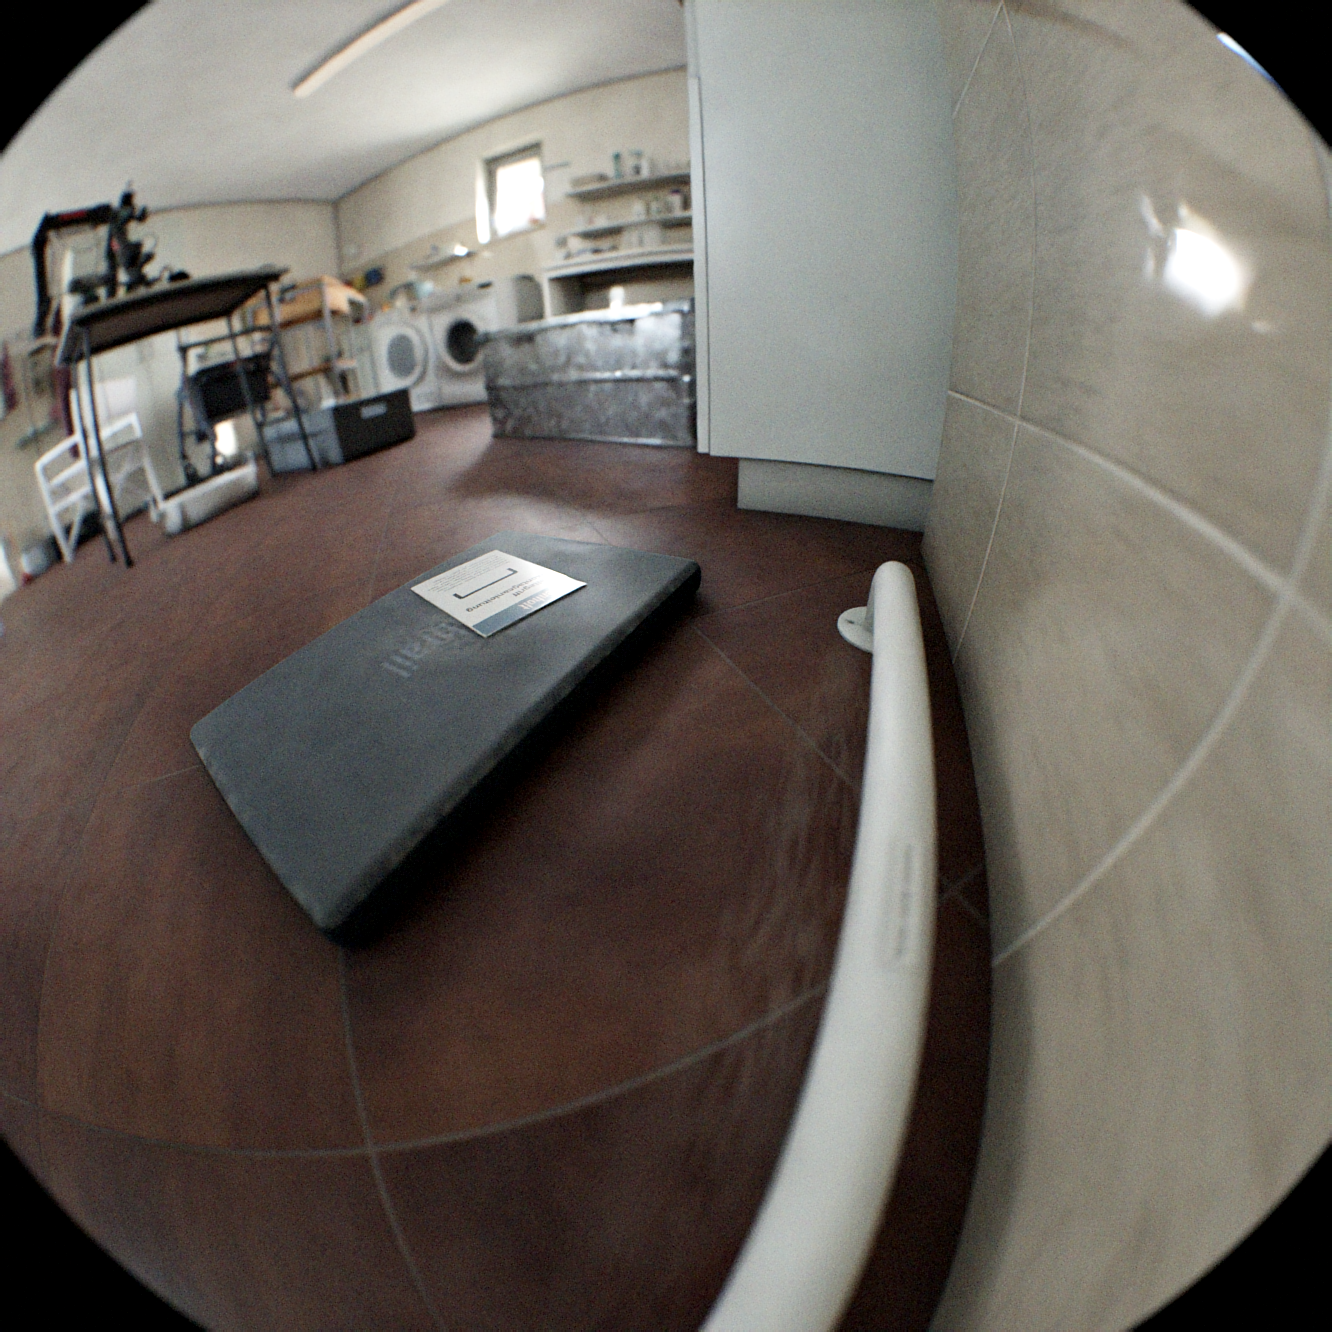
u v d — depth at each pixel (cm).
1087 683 15.4
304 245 260.2
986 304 28.5
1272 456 5.1
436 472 105.6
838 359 51.7
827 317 49.1
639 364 103.1
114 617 54.7
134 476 174.9
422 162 233.5
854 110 31.2
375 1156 10.0
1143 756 10.8
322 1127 10.3
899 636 26.3
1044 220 15.3
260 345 267.3
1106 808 12.3
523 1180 10.4
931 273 41.3
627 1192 10.3
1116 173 7.5
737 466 91.3
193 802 24.5
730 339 54.7
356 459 147.8
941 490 46.5
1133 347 10.9
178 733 30.5
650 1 91.9
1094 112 6.3
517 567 45.4
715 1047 15.6
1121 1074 5.9
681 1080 14.4
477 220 261.0
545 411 126.3
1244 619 6.8
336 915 16.9
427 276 297.6
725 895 21.7
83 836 19.0
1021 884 16.9
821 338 50.9
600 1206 9.7
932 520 50.2
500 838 24.7
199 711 33.2
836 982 12.4
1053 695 18.3
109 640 47.0
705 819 25.7
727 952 19.2
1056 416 19.0
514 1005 17.0
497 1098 13.3
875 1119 7.9
